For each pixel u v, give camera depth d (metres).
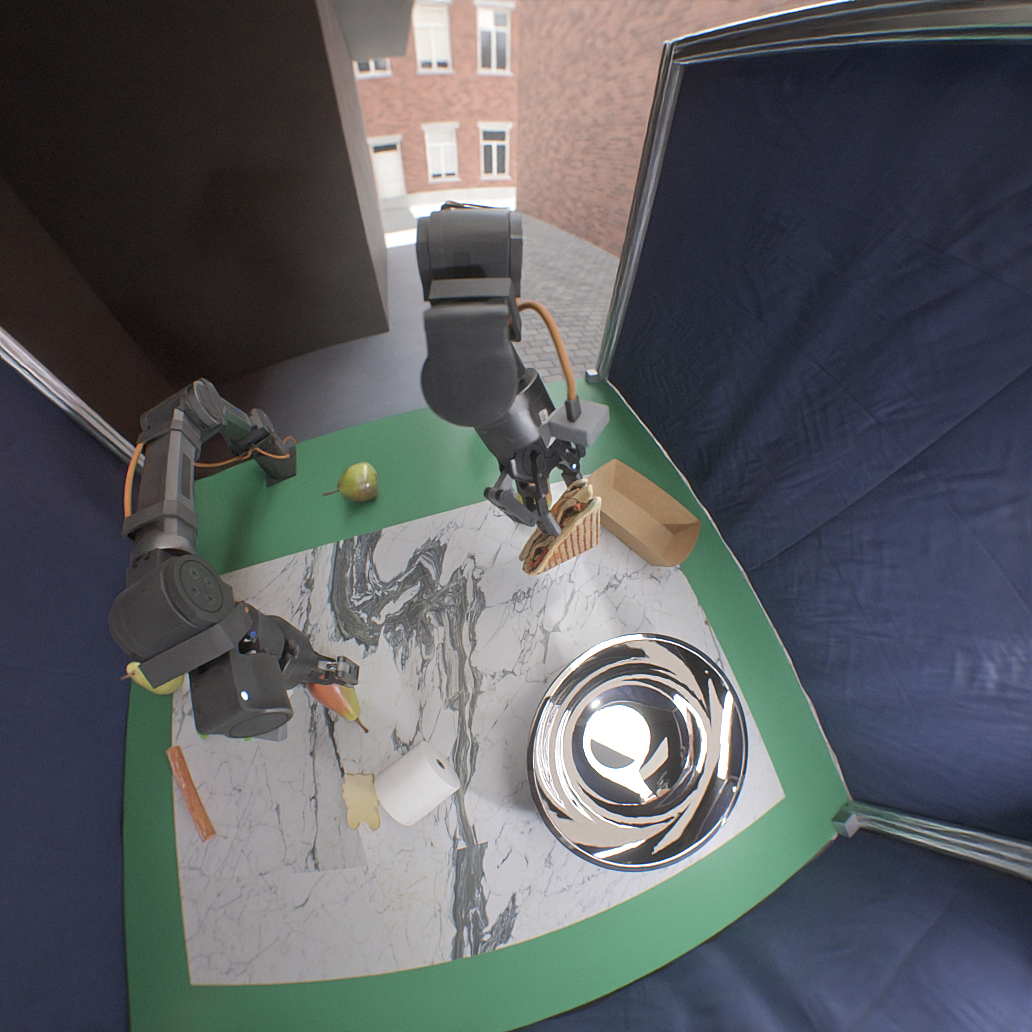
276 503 0.585
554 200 5.164
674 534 0.549
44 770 0.178
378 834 0.303
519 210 6.843
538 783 0.277
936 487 0.187
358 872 0.271
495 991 0.192
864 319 0.214
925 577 0.209
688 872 0.269
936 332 0.152
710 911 0.233
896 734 0.232
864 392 0.241
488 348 0.161
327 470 0.630
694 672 0.354
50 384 0.276
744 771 0.262
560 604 0.488
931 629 0.202
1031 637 0.110
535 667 0.437
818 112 0.146
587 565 0.522
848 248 0.195
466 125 6.439
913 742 0.210
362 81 4.671
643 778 0.342
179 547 0.170
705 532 0.559
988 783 0.125
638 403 0.707
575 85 3.001
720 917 0.227
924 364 0.172
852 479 0.285
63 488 0.316
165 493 0.184
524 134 4.988
